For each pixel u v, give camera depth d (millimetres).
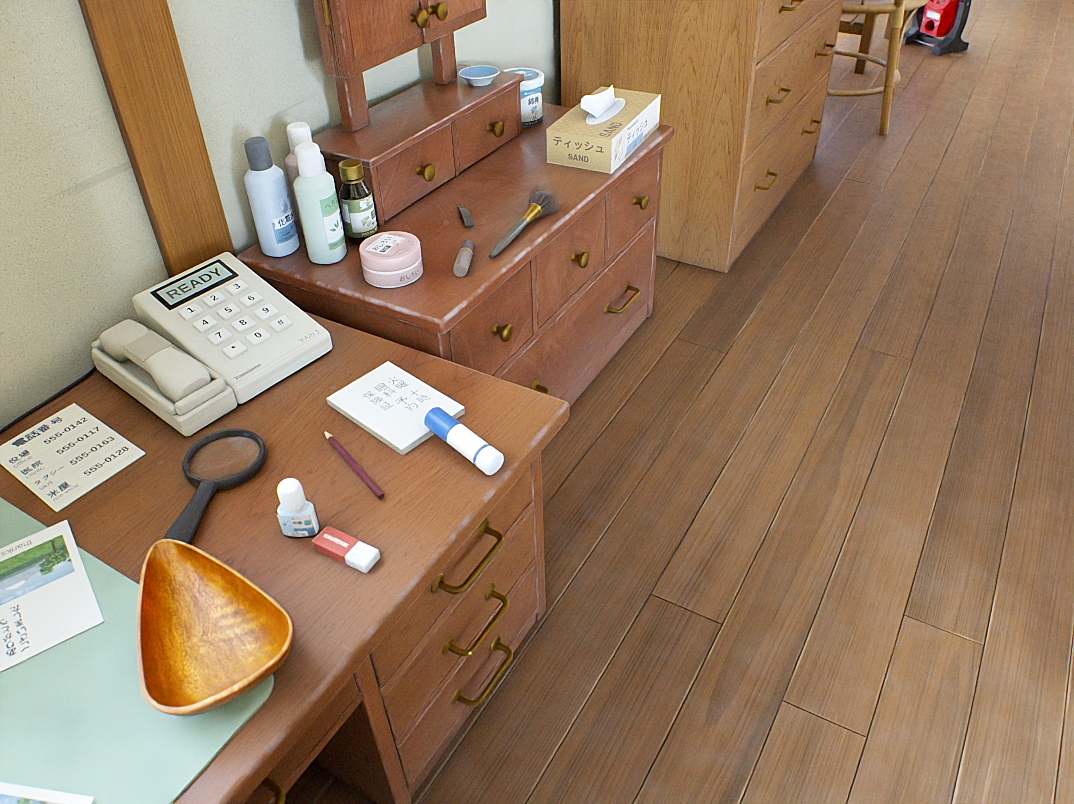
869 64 3232
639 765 1050
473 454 892
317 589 784
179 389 941
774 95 1885
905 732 1070
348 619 756
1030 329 1781
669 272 2002
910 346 1742
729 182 1850
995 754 1040
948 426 1540
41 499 886
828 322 1819
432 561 810
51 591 780
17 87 906
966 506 1381
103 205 1049
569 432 1557
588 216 1407
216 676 698
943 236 2115
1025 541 1316
